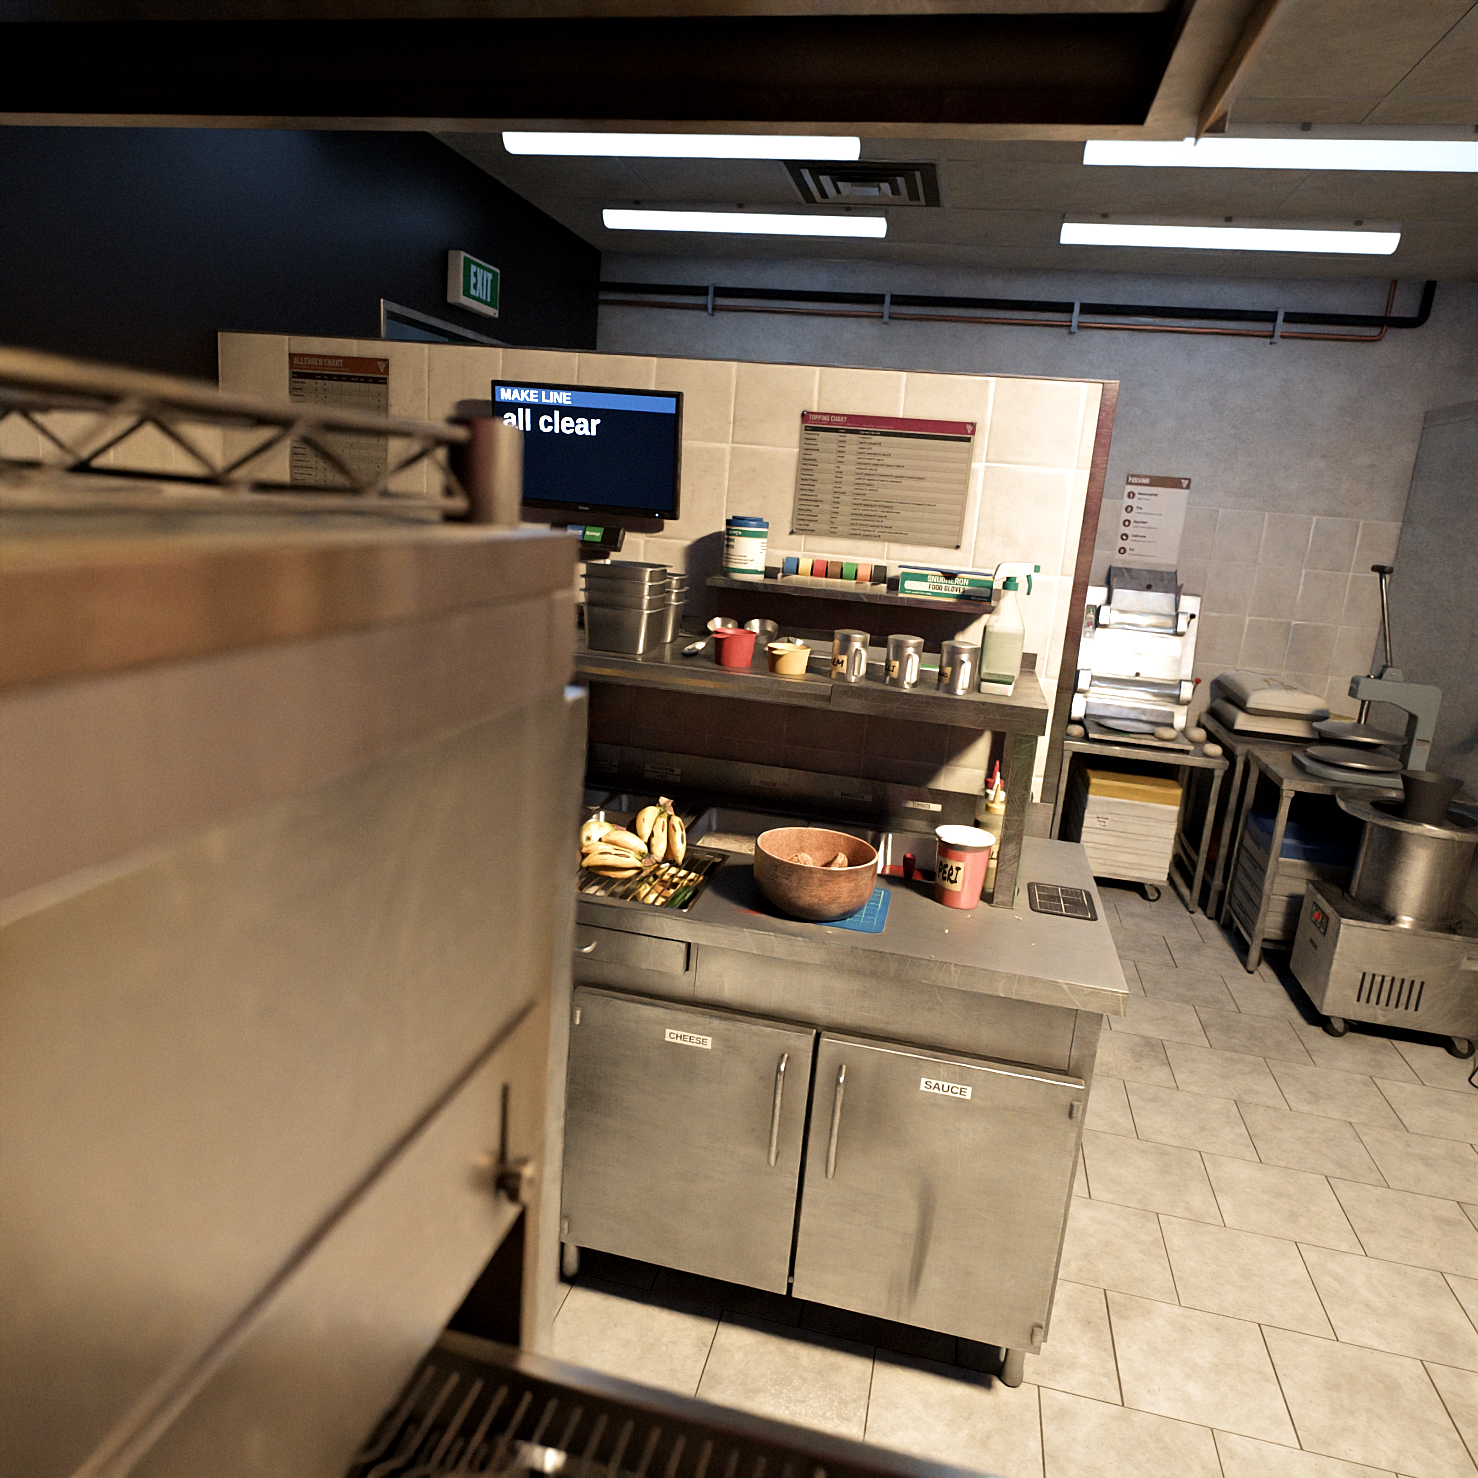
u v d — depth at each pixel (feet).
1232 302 16.260
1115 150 10.472
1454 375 15.797
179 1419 0.906
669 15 3.185
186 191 9.018
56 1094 0.746
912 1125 6.413
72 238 7.988
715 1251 6.898
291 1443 1.090
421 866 1.234
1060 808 15.831
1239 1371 7.192
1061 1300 7.709
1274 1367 7.258
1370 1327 7.700
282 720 0.938
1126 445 16.985
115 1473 0.838
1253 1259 8.318
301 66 3.792
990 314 17.057
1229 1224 8.716
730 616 9.020
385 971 1.182
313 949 1.037
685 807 8.845
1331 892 12.599
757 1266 6.849
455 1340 1.762
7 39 4.025
